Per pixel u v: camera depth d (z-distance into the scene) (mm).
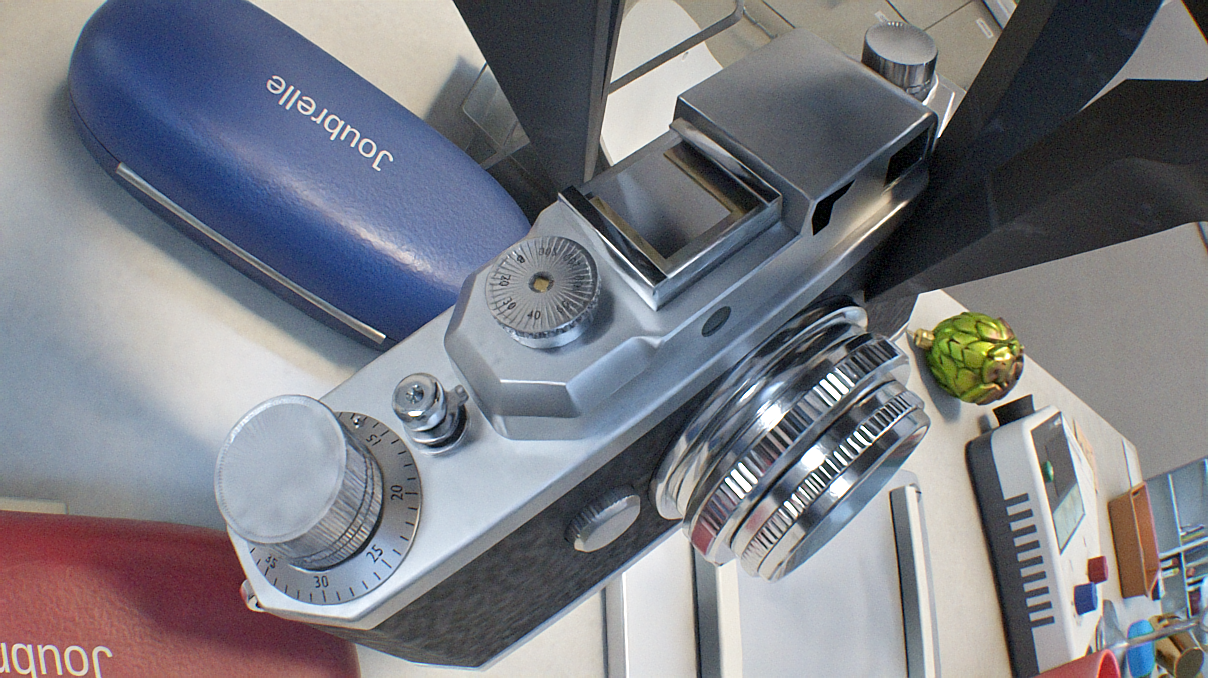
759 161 93
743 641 256
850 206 96
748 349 99
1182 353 1478
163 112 151
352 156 185
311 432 79
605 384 86
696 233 91
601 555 120
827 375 98
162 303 173
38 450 134
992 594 455
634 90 278
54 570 98
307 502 74
